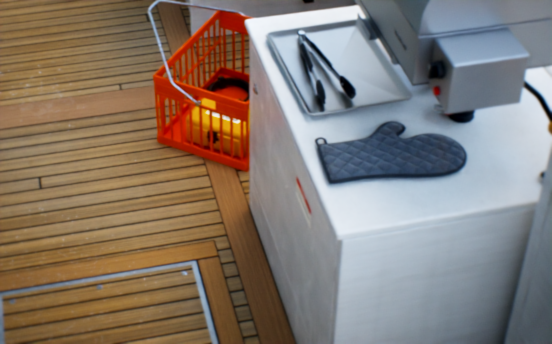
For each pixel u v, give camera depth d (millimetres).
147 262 2642
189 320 2484
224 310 2508
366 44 2344
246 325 2469
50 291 2565
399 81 2209
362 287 1955
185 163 2959
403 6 1872
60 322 2483
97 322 2482
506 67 1780
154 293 2556
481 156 2021
